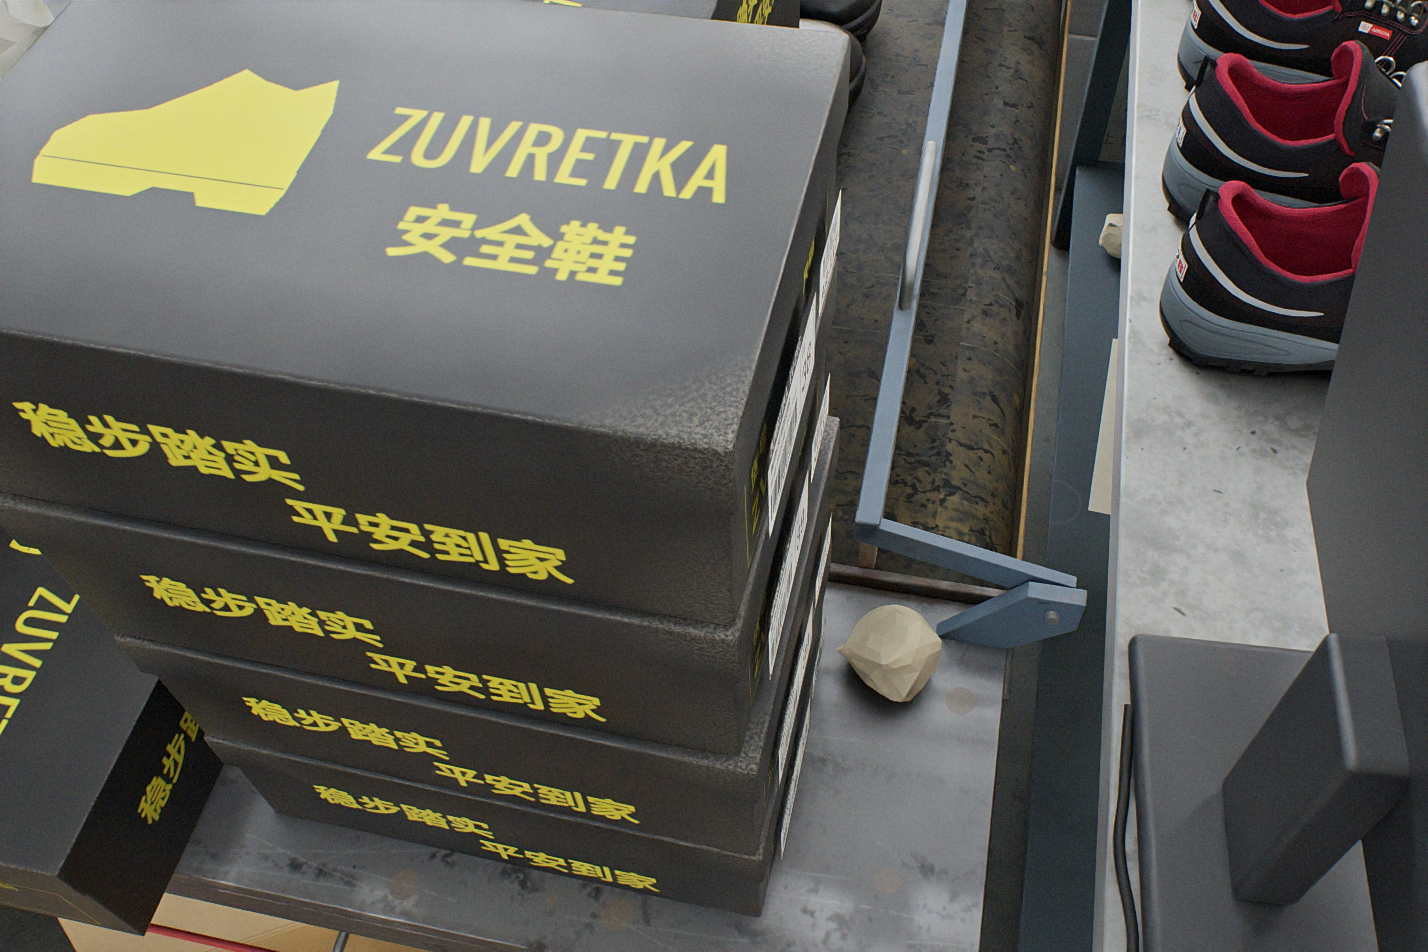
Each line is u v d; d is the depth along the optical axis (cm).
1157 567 84.5
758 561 50.0
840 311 106.1
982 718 84.1
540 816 69.6
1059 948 130.0
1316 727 59.2
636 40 50.3
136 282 43.6
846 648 84.0
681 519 42.5
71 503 52.7
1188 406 92.2
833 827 80.2
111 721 73.7
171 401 43.5
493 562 48.1
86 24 52.7
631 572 46.3
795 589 62.9
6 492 53.6
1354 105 91.0
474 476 43.4
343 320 42.1
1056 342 201.3
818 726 84.3
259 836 81.7
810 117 47.0
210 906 119.3
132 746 73.6
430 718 61.2
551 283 42.6
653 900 78.1
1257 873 66.4
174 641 62.1
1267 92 99.4
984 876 78.0
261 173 46.7
